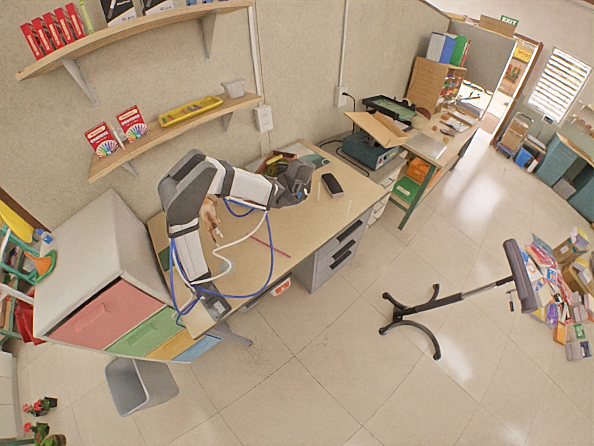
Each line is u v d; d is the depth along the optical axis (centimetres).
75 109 34.4
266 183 45.2
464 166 233.4
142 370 71.9
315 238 72.4
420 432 75.8
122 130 46.7
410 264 146.1
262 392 94.8
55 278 33.4
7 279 86.4
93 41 20.7
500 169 239.9
